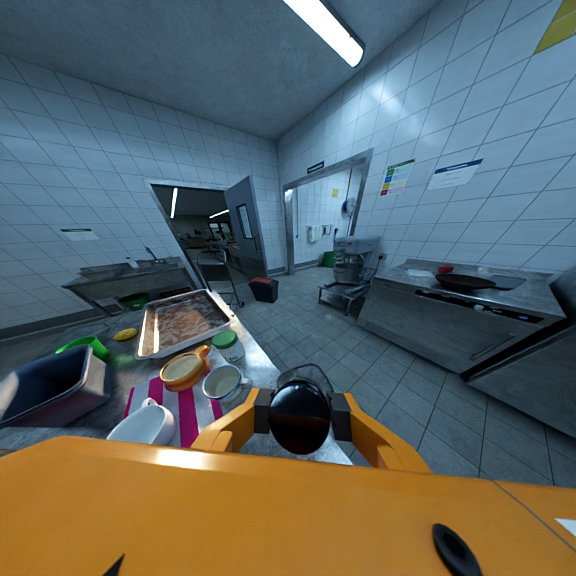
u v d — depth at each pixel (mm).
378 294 1206
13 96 1046
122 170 1469
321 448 275
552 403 685
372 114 1238
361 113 1288
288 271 3457
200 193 4308
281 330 1643
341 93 1331
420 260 1397
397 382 1053
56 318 1699
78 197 1400
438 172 1103
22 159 1169
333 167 1660
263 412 74
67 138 1231
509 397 795
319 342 1448
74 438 50
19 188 1219
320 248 3877
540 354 648
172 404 357
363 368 1166
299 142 1845
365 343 1409
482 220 1048
